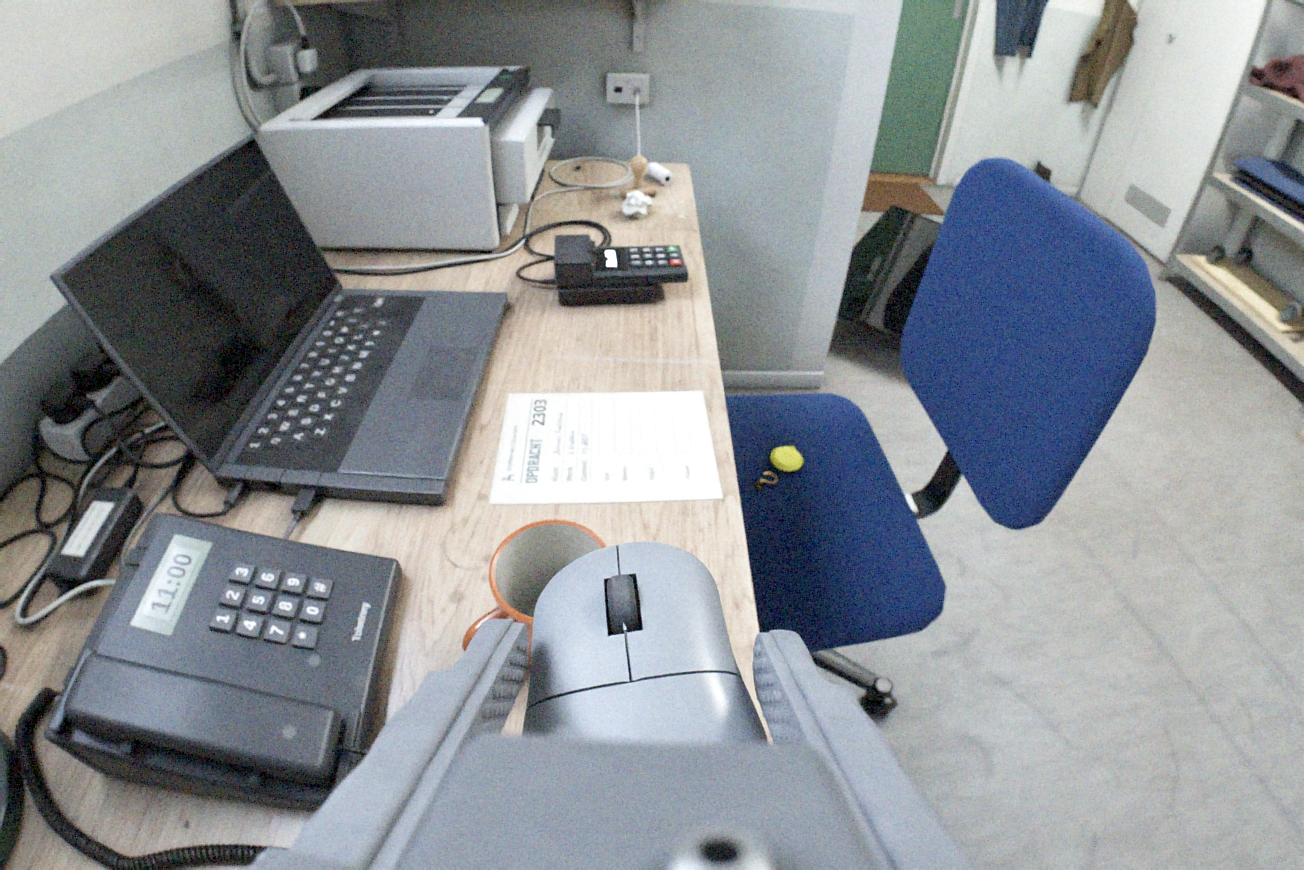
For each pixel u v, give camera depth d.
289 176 0.807
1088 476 1.517
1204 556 1.270
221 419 0.517
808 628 0.700
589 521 0.516
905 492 1.473
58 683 0.319
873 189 3.150
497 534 0.497
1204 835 0.734
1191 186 2.471
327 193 0.826
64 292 0.380
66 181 0.535
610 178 1.167
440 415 0.586
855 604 0.725
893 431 1.658
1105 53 2.814
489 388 0.652
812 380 1.784
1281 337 1.907
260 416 0.561
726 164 1.419
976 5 2.786
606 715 0.125
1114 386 0.555
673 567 0.167
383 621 0.399
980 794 0.868
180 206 0.519
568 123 1.350
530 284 0.833
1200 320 2.243
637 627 0.149
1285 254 2.227
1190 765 0.852
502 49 1.251
